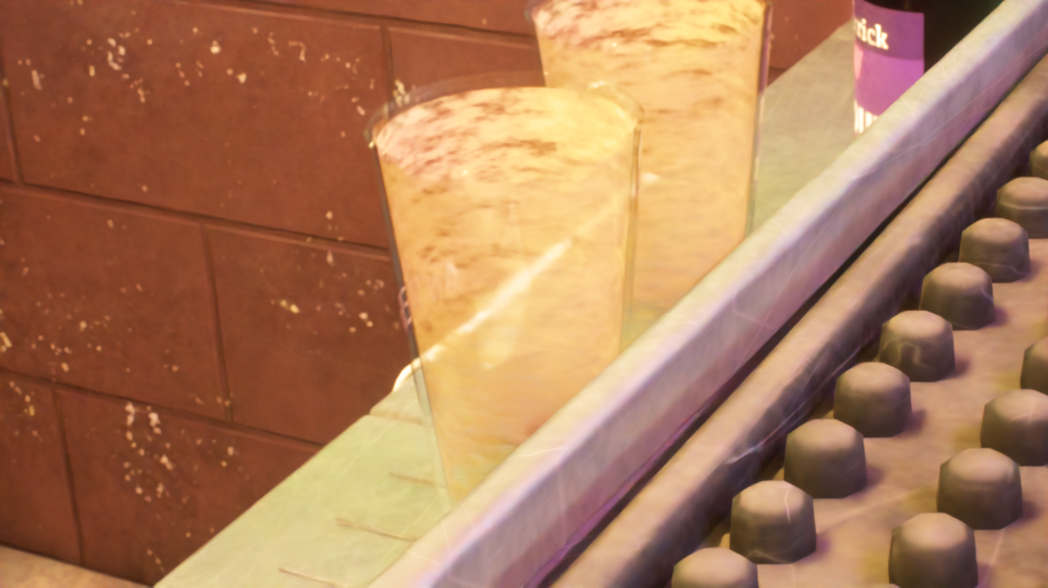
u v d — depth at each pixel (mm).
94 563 2336
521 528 336
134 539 2292
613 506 361
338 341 2058
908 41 951
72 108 2098
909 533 324
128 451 2244
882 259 401
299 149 1991
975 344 388
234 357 2126
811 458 346
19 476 2337
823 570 331
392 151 783
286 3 1934
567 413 353
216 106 2015
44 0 2061
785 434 362
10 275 2224
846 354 380
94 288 2177
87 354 2217
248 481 2182
